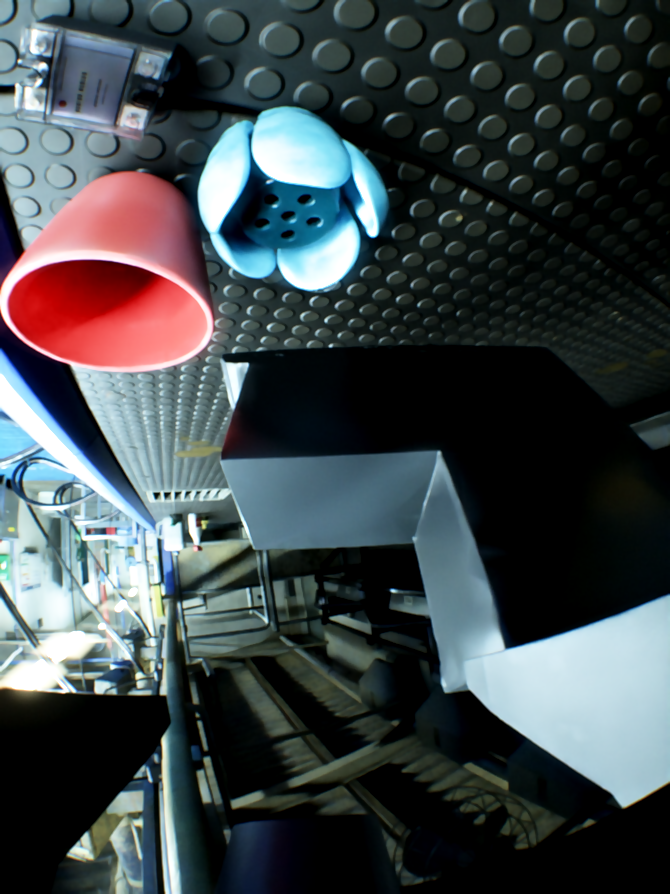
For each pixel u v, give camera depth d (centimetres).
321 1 8.5
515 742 148.1
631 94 11.6
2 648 337.4
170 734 56.5
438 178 19.3
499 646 9.3
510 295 32.8
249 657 465.3
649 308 35.7
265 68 11.6
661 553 10.6
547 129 15.1
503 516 12.8
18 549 419.8
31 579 446.2
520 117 14.5
